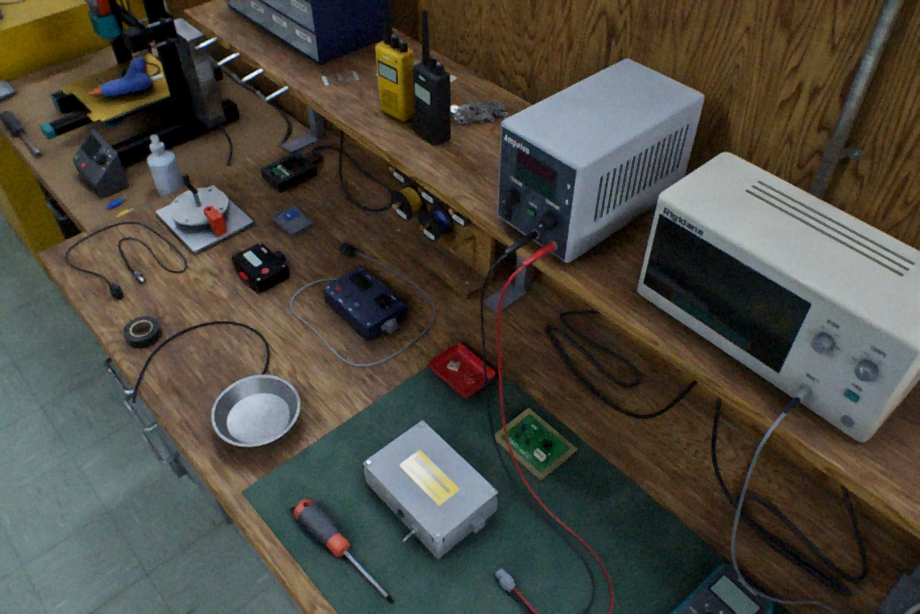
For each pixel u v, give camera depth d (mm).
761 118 978
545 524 1130
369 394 1298
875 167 893
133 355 1355
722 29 957
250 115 2012
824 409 784
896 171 876
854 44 842
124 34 1678
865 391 733
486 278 945
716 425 1101
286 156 1780
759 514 1144
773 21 901
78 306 1439
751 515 1143
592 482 1180
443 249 1538
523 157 914
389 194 1681
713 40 975
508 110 1219
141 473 2079
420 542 1109
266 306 1442
